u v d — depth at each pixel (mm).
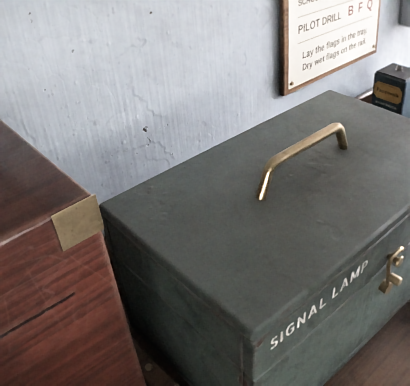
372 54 859
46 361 320
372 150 471
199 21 577
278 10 660
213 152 490
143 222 406
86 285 317
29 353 306
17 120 474
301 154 474
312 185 431
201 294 339
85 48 492
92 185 572
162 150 625
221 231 389
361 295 407
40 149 505
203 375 416
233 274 349
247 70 669
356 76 869
